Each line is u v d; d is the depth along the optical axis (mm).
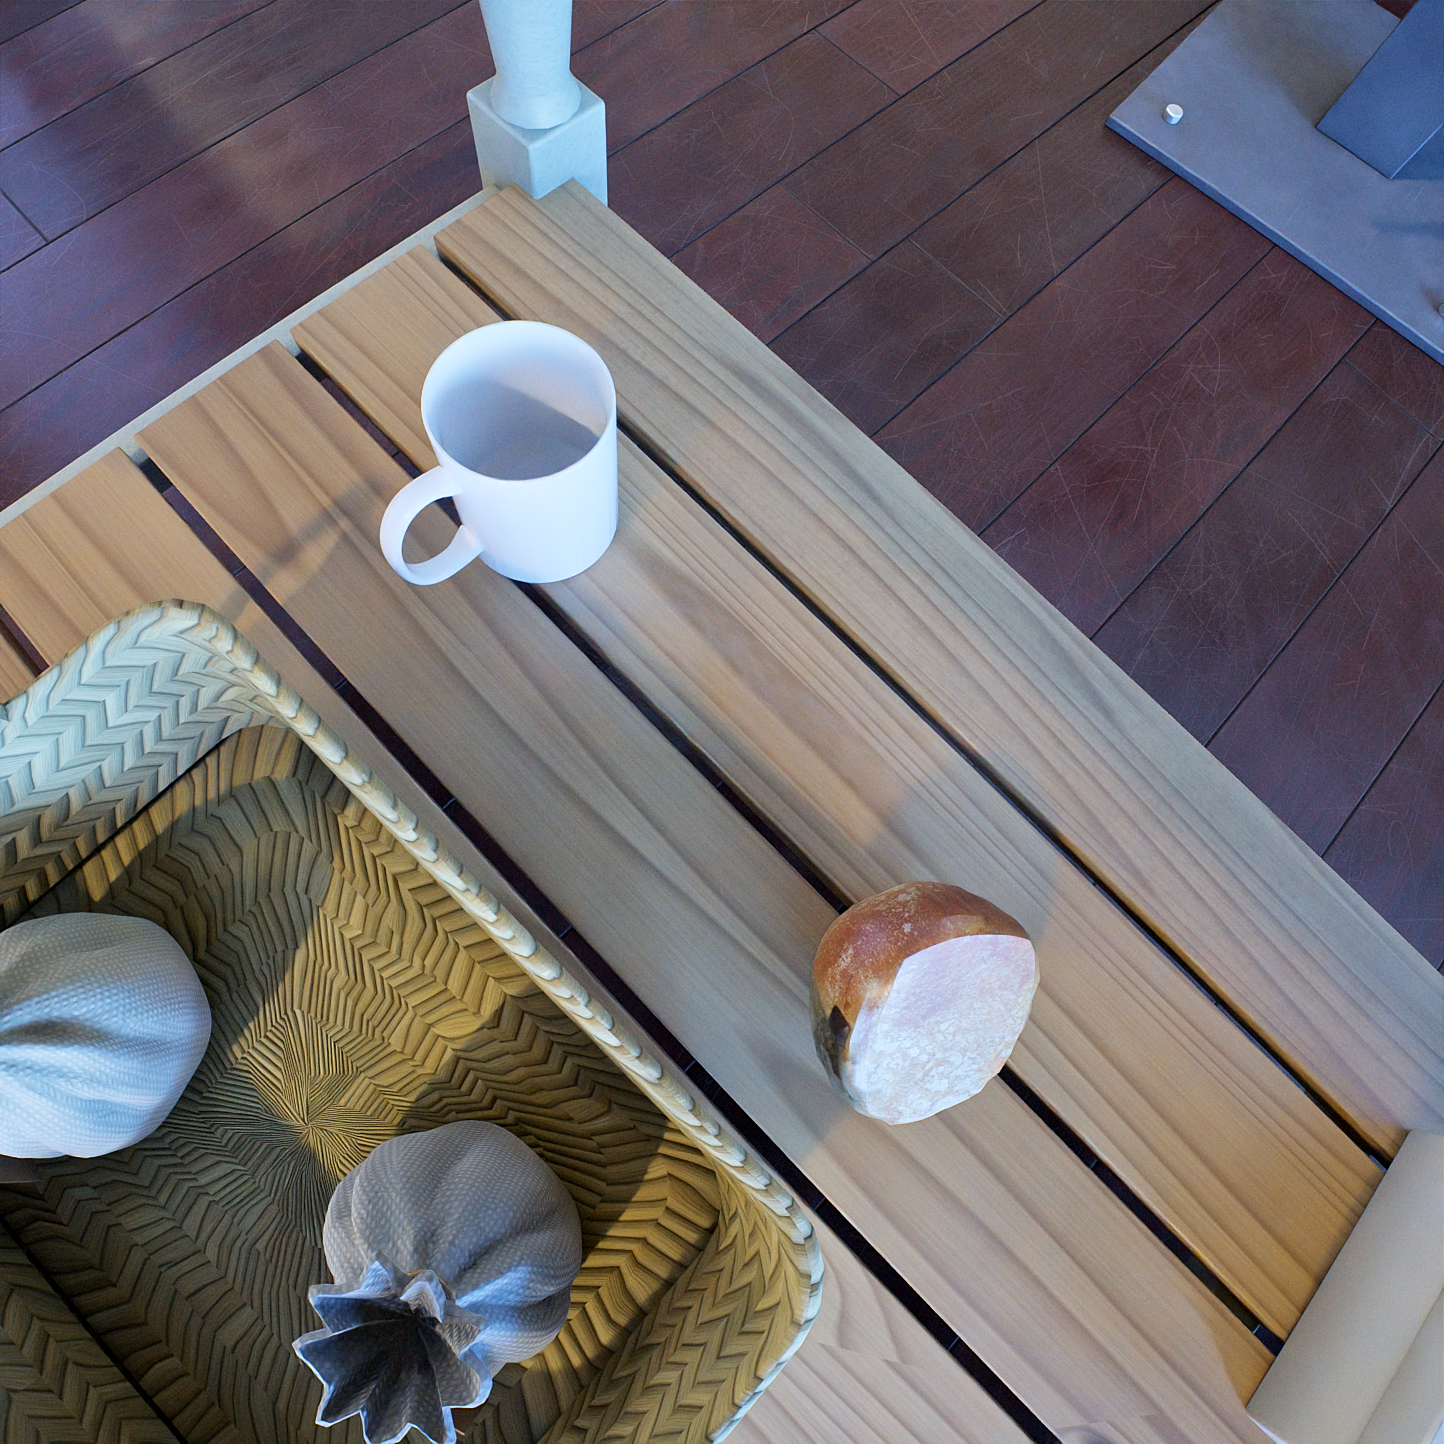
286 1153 347
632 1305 342
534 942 286
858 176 829
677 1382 279
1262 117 891
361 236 761
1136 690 447
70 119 774
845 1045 320
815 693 431
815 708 429
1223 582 735
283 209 763
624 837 403
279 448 444
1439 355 824
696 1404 260
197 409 447
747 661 433
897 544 459
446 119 807
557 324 480
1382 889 669
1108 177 860
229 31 819
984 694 439
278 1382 324
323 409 453
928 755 427
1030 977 347
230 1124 348
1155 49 924
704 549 448
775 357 486
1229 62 912
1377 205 870
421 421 456
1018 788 427
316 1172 346
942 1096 344
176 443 440
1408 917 665
